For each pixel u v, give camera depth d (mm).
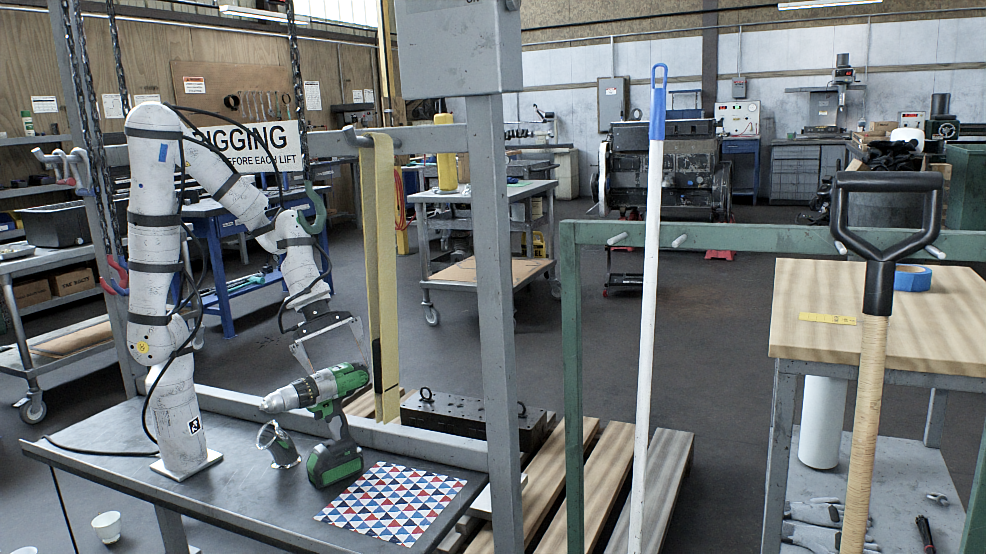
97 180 1409
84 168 1519
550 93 9690
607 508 1865
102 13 5454
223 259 6526
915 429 2438
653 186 1005
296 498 1172
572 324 1142
